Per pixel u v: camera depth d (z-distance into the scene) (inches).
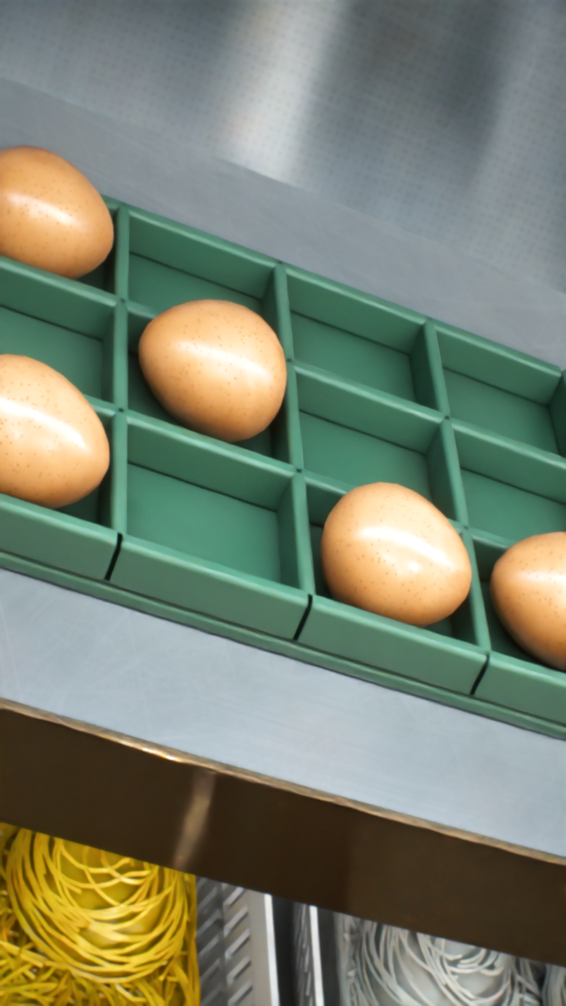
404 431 27.94
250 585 23.62
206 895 34.17
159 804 22.28
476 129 32.01
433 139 32.06
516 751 25.05
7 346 25.71
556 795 24.80
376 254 32.07
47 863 31.08
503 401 30.23
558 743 25.54
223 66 31.00
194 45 30.75
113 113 31.35
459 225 33.08
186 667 23.43
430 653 24.47
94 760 21.79
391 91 31.49
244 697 23.52
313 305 29.20
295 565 24.42
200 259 28.58
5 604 22.79
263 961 31.68
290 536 24.91
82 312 26.35
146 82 31.07
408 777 23.83
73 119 30.81
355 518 24.25
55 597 23.25
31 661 22.35
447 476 27.14
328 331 29.38
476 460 28.34
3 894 31.58
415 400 29.15
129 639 23.32
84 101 31.17
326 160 32.16
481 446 28.20
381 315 29.39
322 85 31.34
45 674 22.31
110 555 23.15
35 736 21.51
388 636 24.24
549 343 32.62
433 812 23.59
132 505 24.64
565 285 33.94
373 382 28.98
